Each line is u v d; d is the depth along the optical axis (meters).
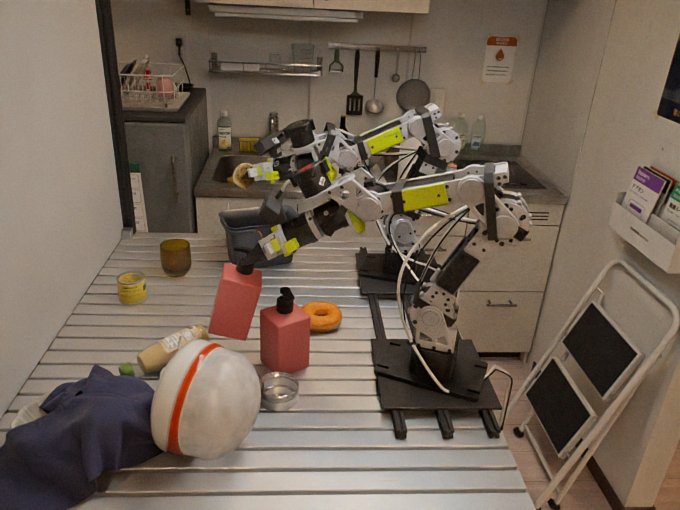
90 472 0.886
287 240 1.102
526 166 2.757
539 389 2.153
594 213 2.195
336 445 1.035
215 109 2.713
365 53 2.650
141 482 0.941
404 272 1.541
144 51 2.586
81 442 0.923
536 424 2.408
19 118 1.102
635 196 1.834
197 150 2.424
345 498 0.932
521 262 2.517
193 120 2.316
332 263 1.682
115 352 1.247
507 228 0.992
